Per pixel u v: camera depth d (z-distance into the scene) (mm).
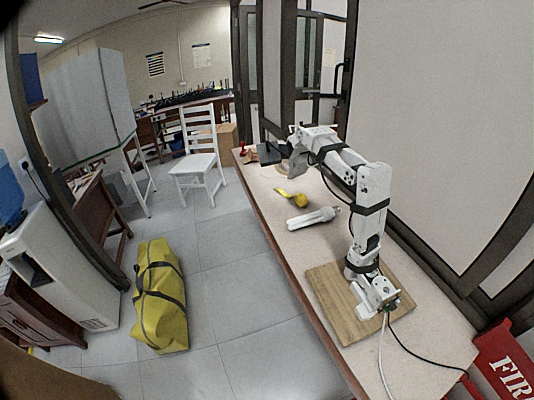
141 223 1778
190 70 4141
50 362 456
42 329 433
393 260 470
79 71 690
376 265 337
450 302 367
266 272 1456
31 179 444
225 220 1874
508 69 154
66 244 665
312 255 481
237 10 1402
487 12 125
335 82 498
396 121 416
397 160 454
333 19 1925
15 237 289
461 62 222
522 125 173
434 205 390
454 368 248
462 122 274
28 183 435
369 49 391
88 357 672
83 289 714
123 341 870
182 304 1075
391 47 336
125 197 1754
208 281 1356
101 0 1037
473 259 318
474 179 287
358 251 322
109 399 464
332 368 939
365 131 523
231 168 2689
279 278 1421
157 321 790
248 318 1169
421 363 273
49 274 473
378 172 255
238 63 1833
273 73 991
